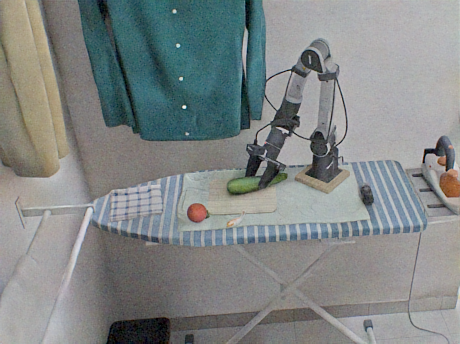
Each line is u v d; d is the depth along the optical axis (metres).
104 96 1.584
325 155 1.708
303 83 1.620
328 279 2.302
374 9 1.689
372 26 1.718
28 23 1.057
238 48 1.540
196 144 1.878
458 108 1.917
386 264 2.292
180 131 1.683
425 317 2.441
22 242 1.344
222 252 2.156
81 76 1.701
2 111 1.108
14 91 1.090
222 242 1.550
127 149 1.859
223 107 1.638
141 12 1.461
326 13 1.679
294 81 1.618
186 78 1.580
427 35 1.755
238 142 1.893
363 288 2.355
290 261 2.222
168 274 2.187
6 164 1.233
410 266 2.315
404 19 1.718
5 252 1.248
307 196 1.710
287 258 2.212
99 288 1.991
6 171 1.276
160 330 2.093
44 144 1.163
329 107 1.617
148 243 1.566
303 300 1.999
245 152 1.918
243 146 1.903
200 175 1.801
